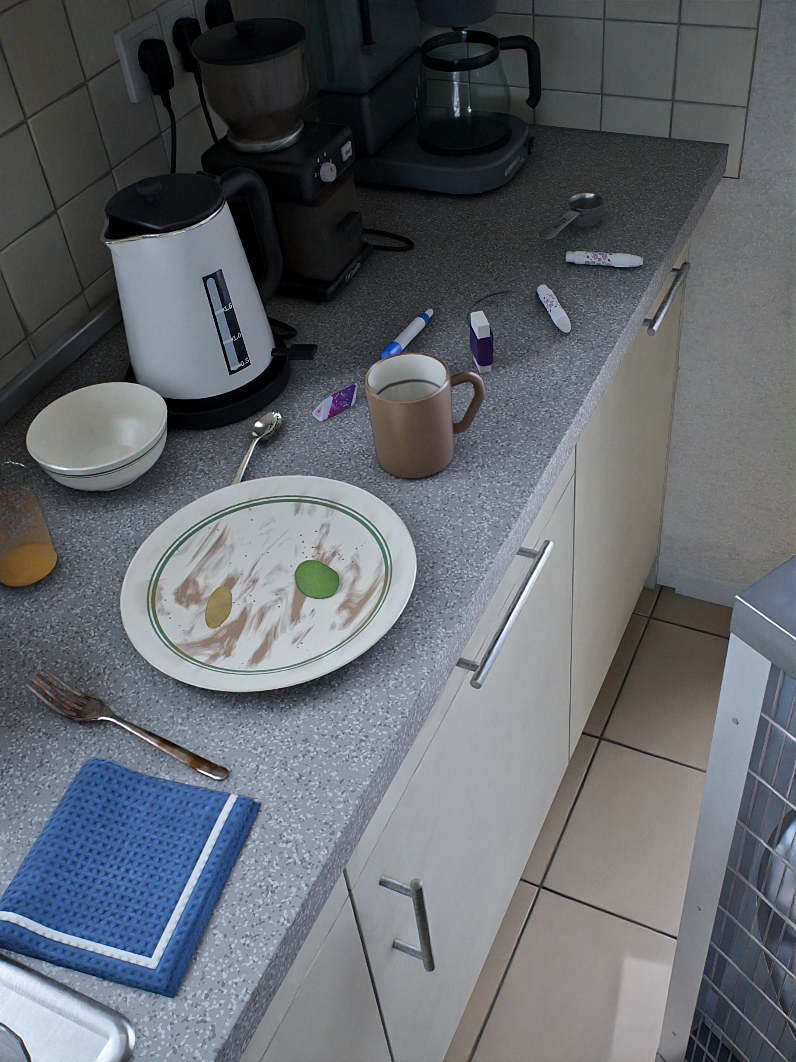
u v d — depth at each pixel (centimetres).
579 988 158.3
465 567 95.9
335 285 129.8
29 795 82.6
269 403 116.3
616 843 174.6
